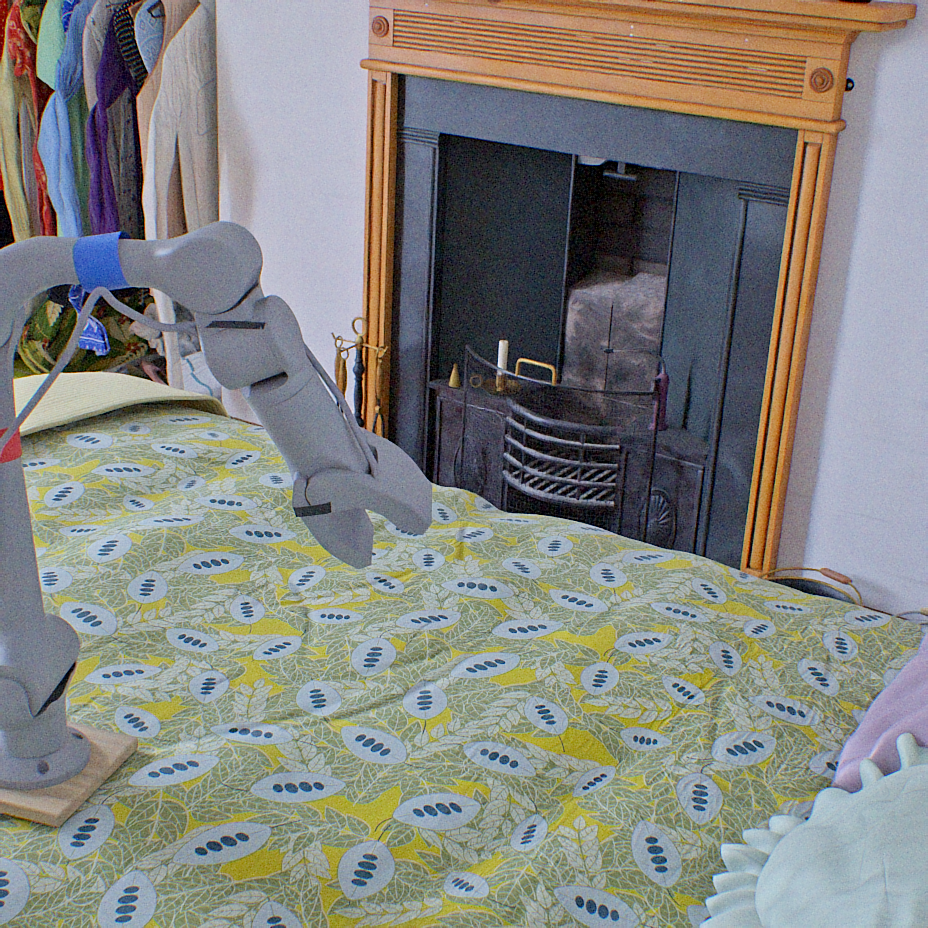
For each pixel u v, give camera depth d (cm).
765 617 191.0
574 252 359.0
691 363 337.3
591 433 330.6
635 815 145.5
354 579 191.2
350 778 149.5
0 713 137.8
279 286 384.7
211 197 389.7
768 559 323.8
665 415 340.8
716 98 299.0
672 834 143.7
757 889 130.3
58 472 219.1
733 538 330.6
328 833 140.6
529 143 329.0
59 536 201.6
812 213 296.1
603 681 169.3
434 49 332.2
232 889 132.6
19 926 126.8
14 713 138.0
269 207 378.7
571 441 342.8
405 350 365.8
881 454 307.6
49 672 140.7
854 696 172.3
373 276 360.6
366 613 183.1
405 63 337.3
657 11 296.5
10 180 406.2
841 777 151.0
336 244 370.3
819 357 308.7
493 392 356.6
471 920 129.4
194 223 388.3
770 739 160.6
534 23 316.4
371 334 366.3
